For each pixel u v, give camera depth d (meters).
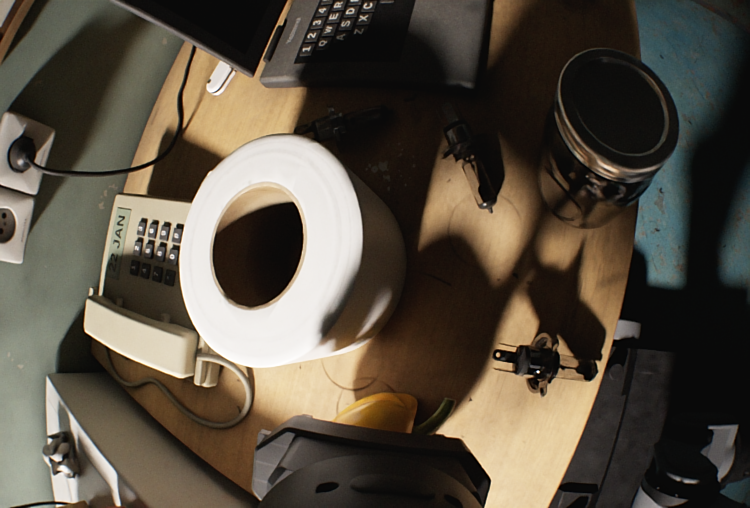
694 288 0.764
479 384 0.273
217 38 0.313
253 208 0.268
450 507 0.077
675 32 0.830
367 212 0.224
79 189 0.403
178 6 0.268
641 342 0.812
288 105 0.376
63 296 0.408
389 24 0.321
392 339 0.302
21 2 0.198
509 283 0.277
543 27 0.291
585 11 0.276
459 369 0.280
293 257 0.345
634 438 0.644
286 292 0.220
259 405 0.337
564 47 0.282
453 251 0.296
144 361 0.310
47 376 0.372
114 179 0.458
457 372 0.280
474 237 0.291
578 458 0.672
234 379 0.351
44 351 0.380
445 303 0.292
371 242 0.223
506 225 0.283
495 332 0.275
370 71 0.319
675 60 0.832
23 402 0.338
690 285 0.770
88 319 0.333
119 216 0.376
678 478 0.277
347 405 0.307
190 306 0.248
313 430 0.162
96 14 0.325
